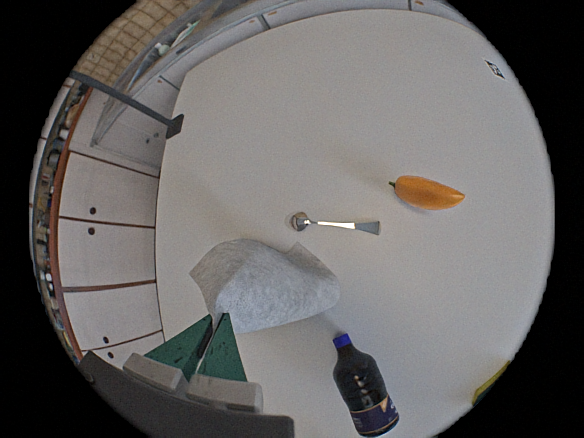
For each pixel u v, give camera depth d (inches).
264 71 13.37
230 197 12.69
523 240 5.50
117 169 41.31
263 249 7.57
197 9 19.69
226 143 13.53
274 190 11.53
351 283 9.33
